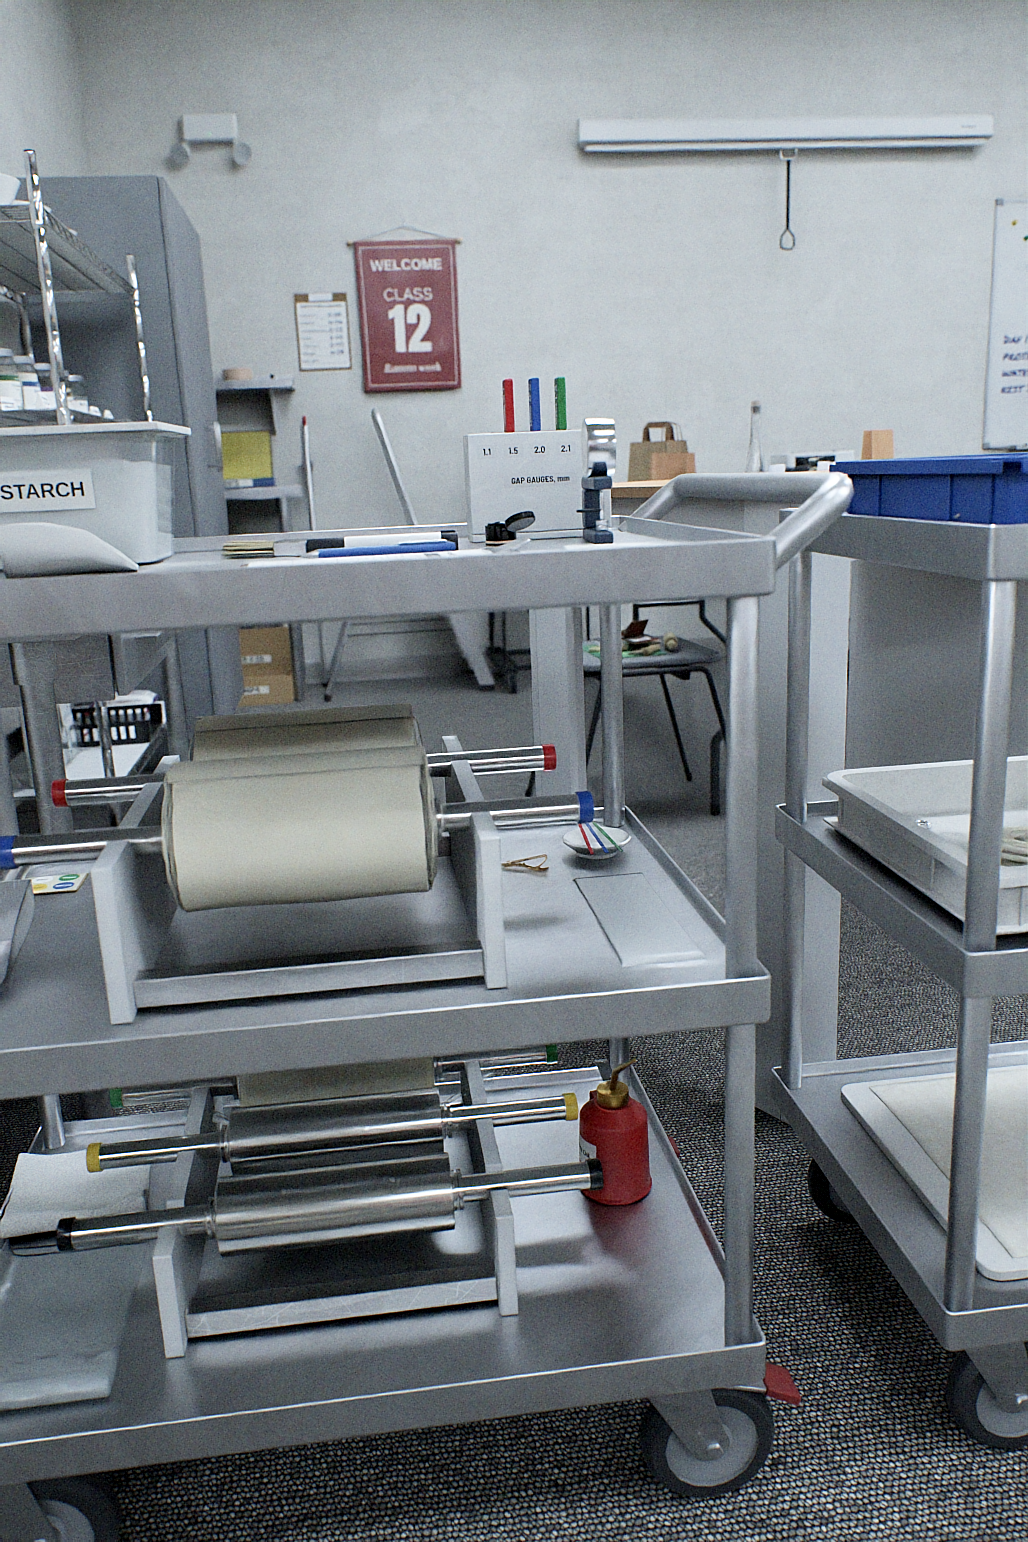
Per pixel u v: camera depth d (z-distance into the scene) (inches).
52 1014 37.64
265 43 190.99
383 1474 44.63
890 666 94.68
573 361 208.80
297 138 194.86
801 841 51.26
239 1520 42.94
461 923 43.64
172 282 141.81
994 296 214.73
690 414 213.56
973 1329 40.97
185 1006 37.77
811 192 207.08
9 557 38.97
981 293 214.97
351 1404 38.28
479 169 199.46
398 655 217.28
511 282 204.37
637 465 156.54
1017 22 204.68
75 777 112.83
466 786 42.84
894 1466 43.96
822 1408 46.78
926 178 208.96
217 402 203.00
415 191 199.02
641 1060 74.62
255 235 197.53
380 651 216.69
